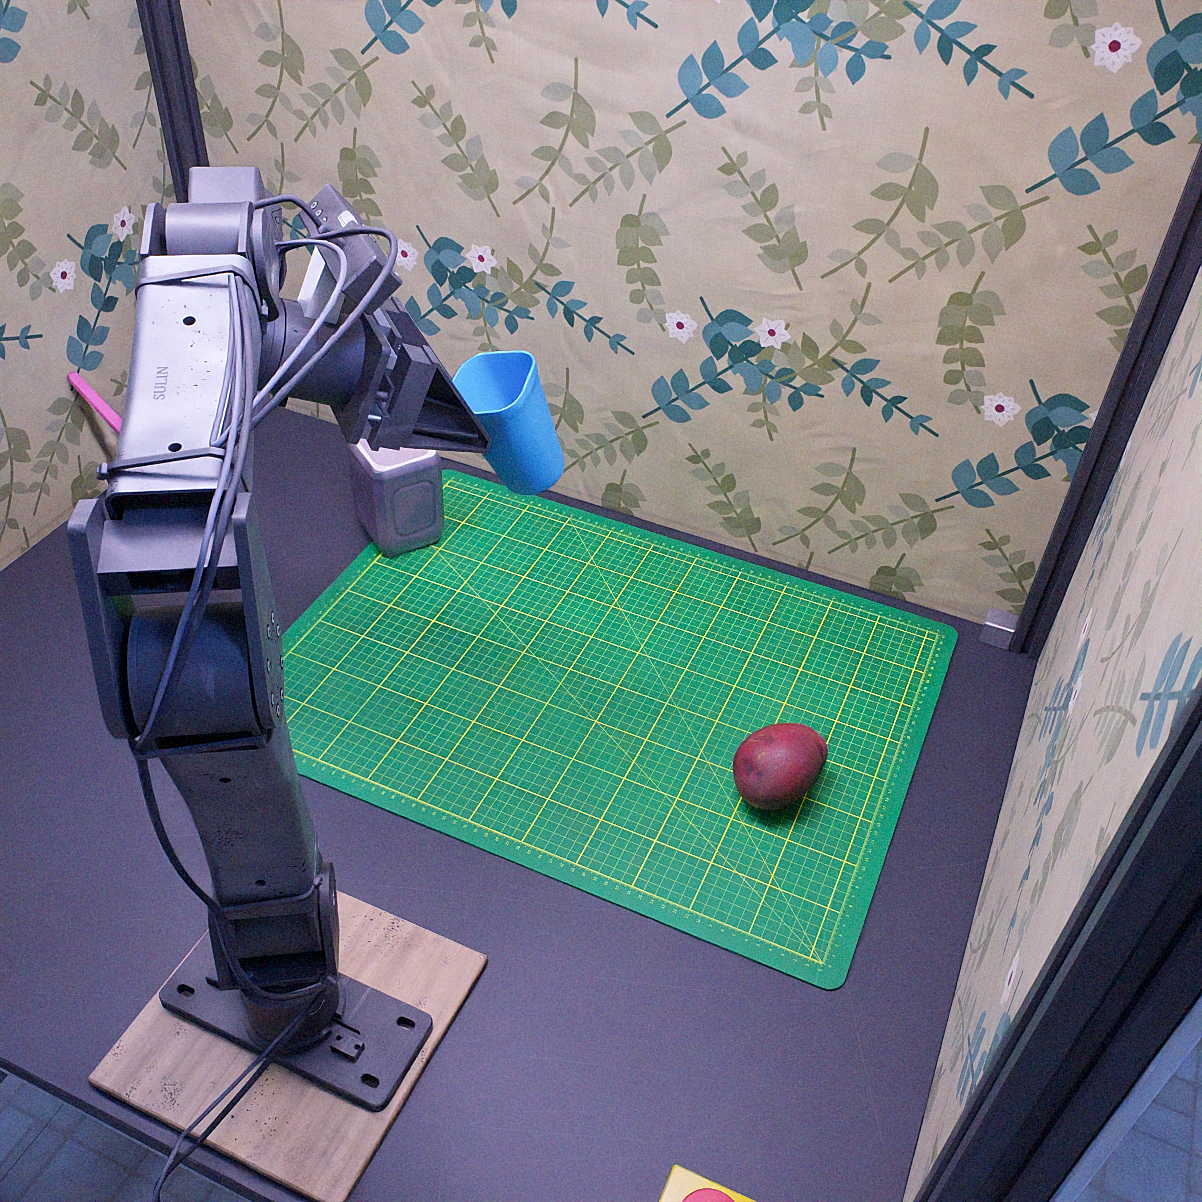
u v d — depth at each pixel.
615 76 1.028
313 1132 0.802
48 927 0.918
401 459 1.270
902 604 1.238
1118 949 0.305
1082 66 0.877
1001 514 1.133
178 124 1.219
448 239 1.204
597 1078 0.848
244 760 0.619
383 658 1.143
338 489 1.340
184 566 0.547
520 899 0.955
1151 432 0.852
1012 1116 0.369
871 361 1.092
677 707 1.113
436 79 1.101
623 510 1.329
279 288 0.776
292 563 1.244
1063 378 1.027
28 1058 0.841
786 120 0.991
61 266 1.167
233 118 1.223
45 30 1.067
